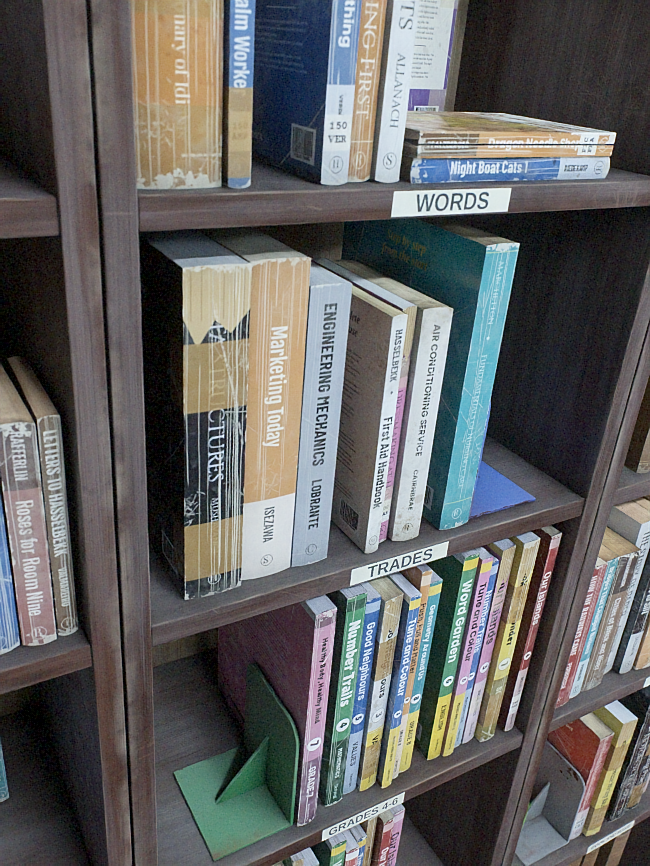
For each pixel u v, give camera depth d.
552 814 1.180
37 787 0.805
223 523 0.574
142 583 0.539
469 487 0.694
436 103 0.766
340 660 0.721
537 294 0.779
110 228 0.425
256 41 0.536
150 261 0.526
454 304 0.629
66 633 0.548
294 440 0.580
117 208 0.423
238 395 0.533
